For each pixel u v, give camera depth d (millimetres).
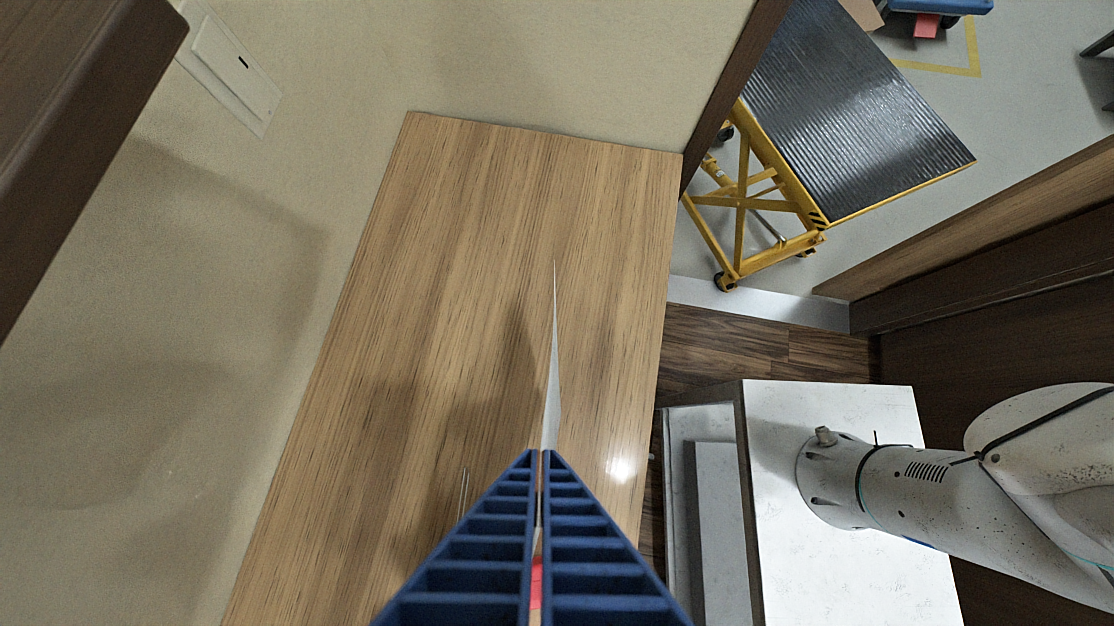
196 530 460
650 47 555
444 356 618
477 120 764
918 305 1219
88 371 327
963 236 1024
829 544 628
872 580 614
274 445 563
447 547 102
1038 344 934
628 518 553
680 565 1088
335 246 617
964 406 1076
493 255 667
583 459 575
